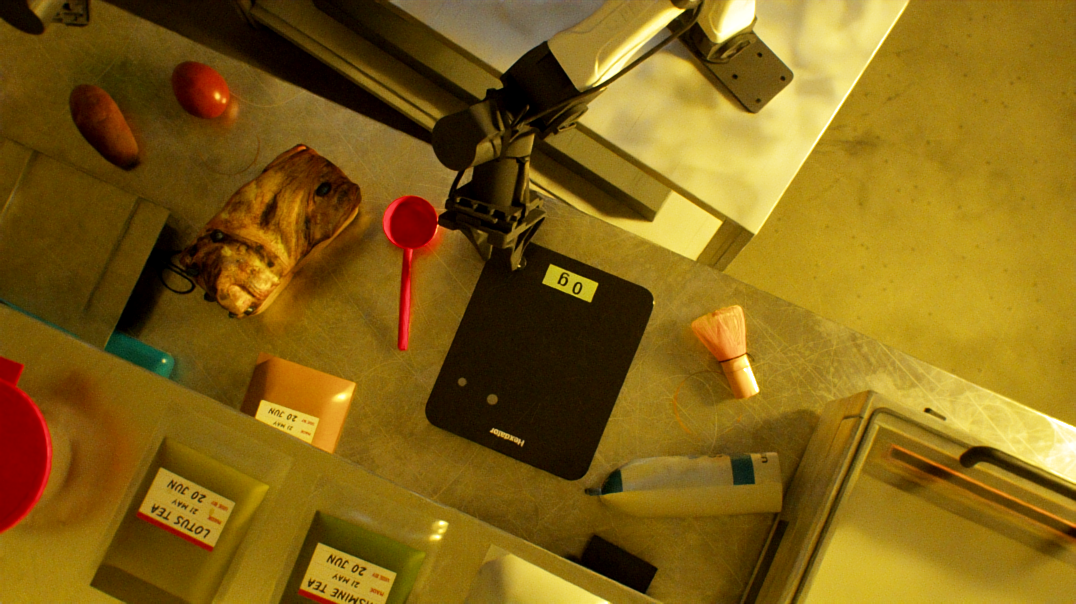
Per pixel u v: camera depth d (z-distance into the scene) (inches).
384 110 106.67
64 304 68.57
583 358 69.56
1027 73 106.66
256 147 71.87
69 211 69.08
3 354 52.18
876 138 106.17
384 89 101.25
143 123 72.06
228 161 71.80
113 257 68.81
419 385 70.44
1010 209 105.49
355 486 51.54
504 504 69.75
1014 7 107.24
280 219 65.71
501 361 69.57
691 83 72.58
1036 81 106.58
